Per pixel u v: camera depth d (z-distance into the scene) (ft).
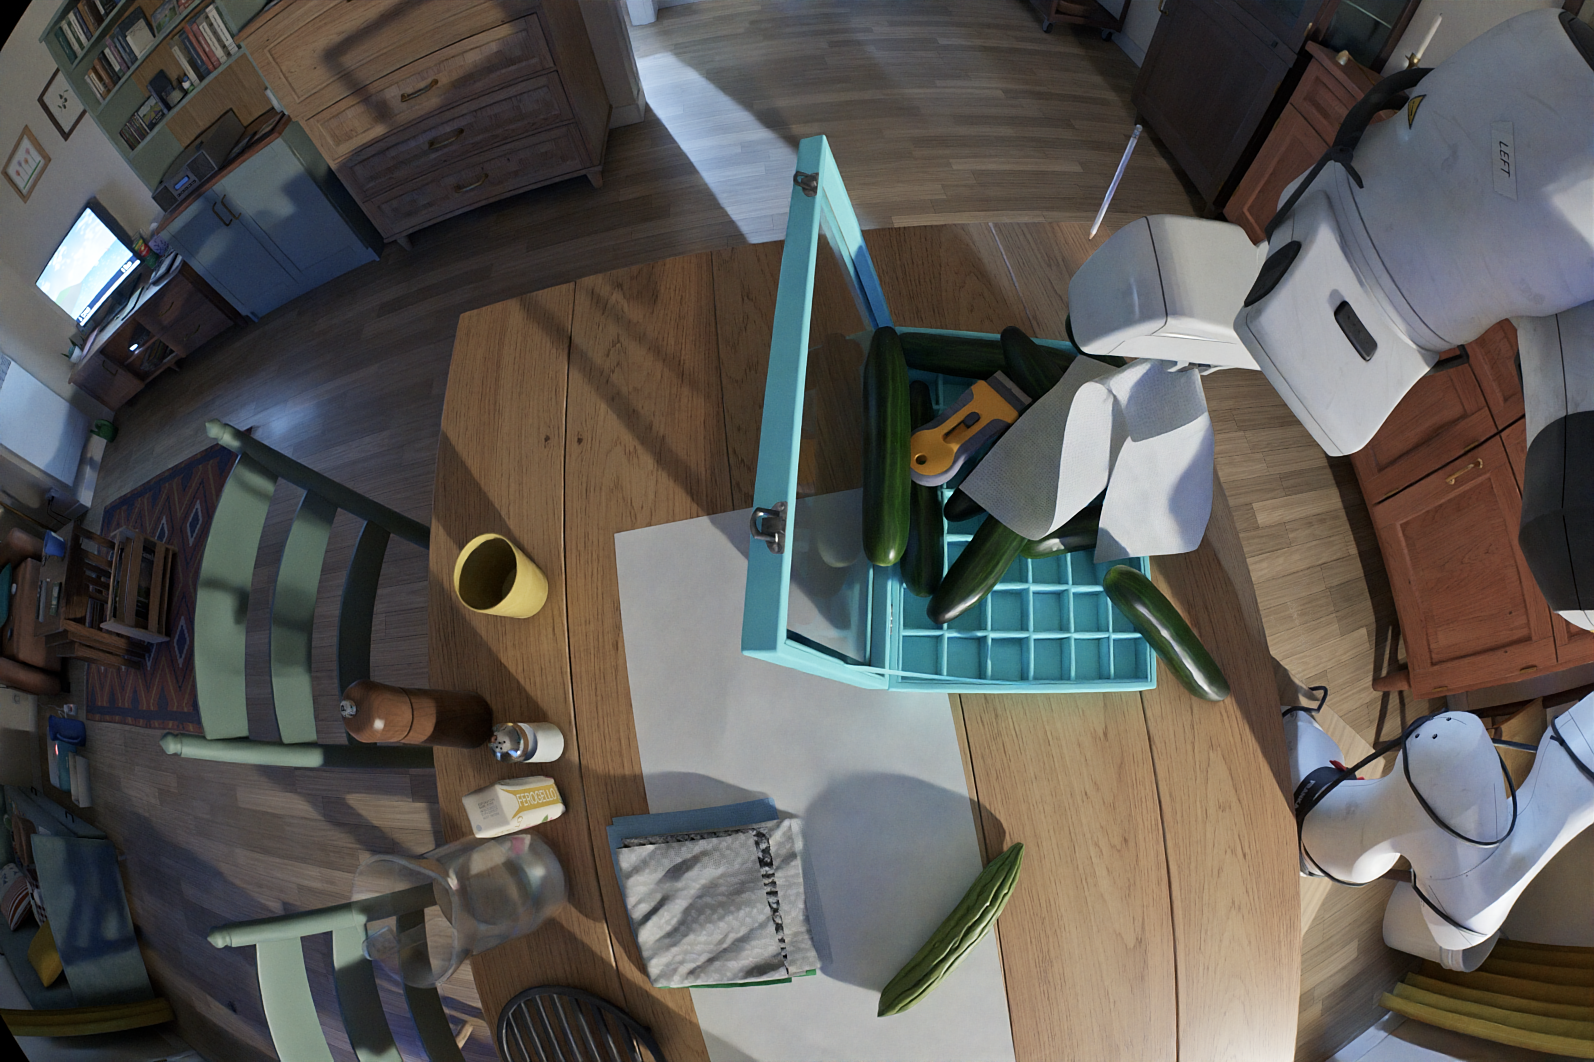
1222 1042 1.216
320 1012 2.900
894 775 1.568
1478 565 2.541
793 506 0.926
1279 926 1.344
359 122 3.586
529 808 1.312
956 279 2.081
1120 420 1.251
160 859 3.107
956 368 1.734
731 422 1.899
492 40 3.435
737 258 2.120
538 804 1.367
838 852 1.502
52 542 2.384
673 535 1.784
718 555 1.764
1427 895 0.871
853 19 6.865
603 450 1.876
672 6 7.255
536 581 1.630
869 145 5.733
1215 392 4.759
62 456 3.731
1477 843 0.732
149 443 4.903
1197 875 1.434
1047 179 5.595
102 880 2.269
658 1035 1.308
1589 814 0.450
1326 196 0.446
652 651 1.676
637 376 1.961
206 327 4.758
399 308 5.204
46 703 3.404
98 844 2.491
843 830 1.521
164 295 3.845
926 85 6.184
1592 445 0.231
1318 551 4.281
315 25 2.338
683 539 1.780
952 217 5.358
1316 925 3.242
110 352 3.938
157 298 3.797
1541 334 0.305
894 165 5.617
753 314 2.033
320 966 3.090
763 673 1.658
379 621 4.152
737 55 6.501
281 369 5.068
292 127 3.395
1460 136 0.230
